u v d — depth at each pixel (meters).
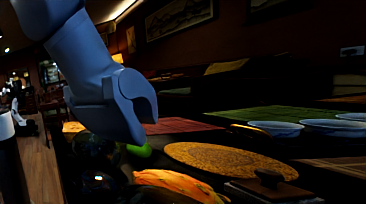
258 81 1.347
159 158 0.319
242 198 0.200
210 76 1.631
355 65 1.099
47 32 0.156
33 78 4.969
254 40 1.570
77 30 0.144
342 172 0.203
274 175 0.182
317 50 1.234
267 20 1.460
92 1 2.701
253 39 1.575
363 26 1.048
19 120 2.874
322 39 1.204
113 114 0.156
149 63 3.063
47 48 0.178
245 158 0.259
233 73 1.580
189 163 0.277
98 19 3.710
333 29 1.153
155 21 2.719
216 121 0.419
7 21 2.725
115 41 4.047
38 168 1.571
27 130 2.632
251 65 1.472
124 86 0.147
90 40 0.146
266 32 1.480
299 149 0.249
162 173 0.218
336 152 0.238
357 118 0.267
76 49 0.151
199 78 1.663
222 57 1.862
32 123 2.658
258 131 0.282
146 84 0.159
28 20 0.162
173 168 0.282
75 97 0.197
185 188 0.190
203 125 0.409
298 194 0.174
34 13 0.149
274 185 0.186
